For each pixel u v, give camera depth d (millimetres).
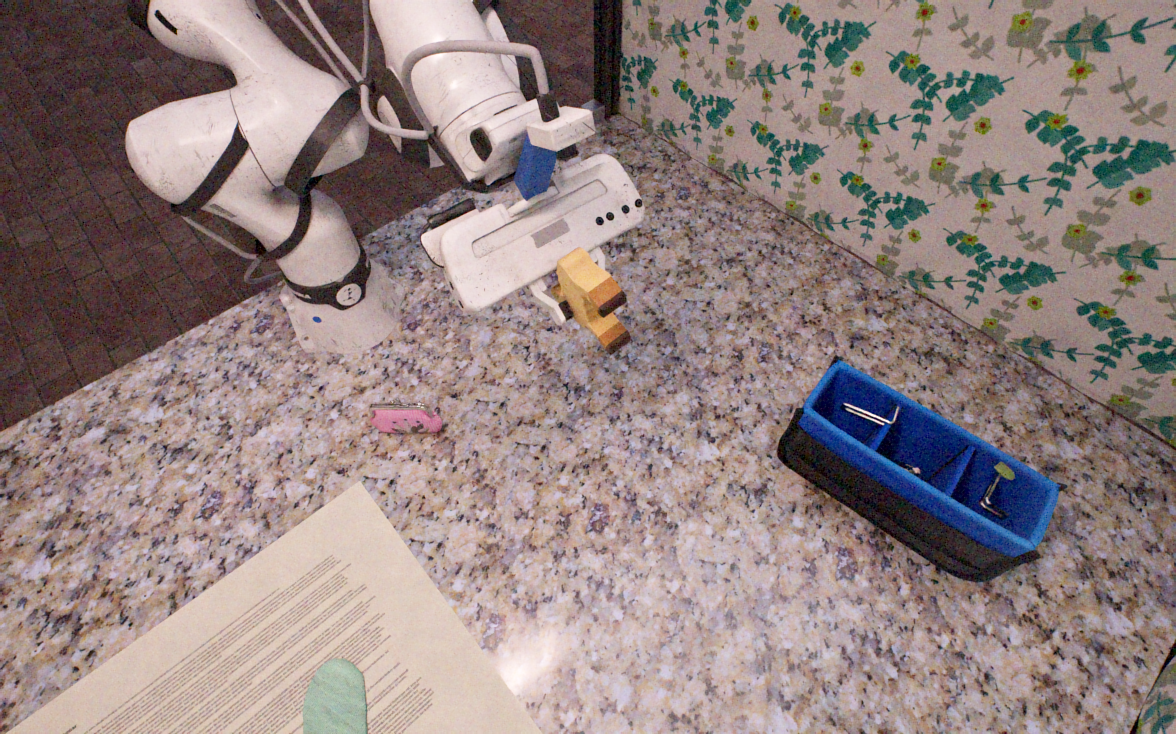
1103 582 692
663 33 1043
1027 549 589
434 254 487
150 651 663
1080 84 645
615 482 773
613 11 1081
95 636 674
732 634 665
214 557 724
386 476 783
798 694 630
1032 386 849
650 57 1099
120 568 718
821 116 904
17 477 790
